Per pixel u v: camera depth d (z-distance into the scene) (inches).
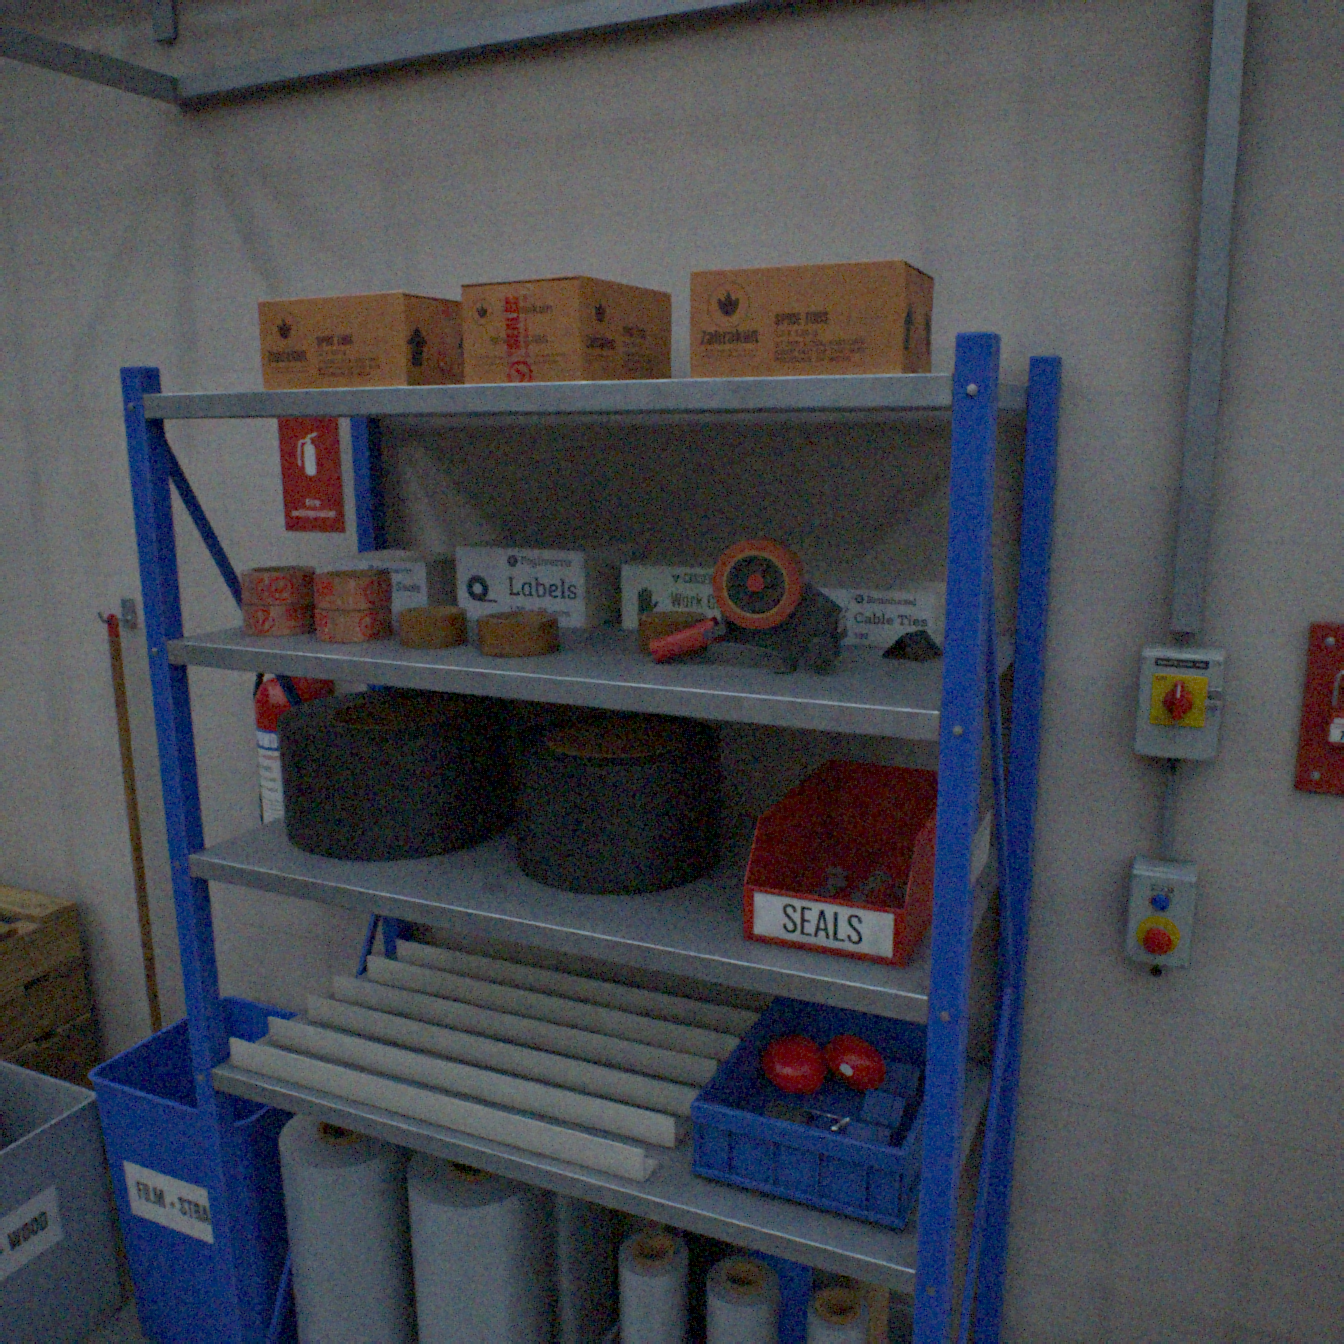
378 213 83.50
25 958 105.50
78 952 110.64
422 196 81.76
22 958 105.22
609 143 75.35
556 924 62.30
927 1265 56.66
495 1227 72.68
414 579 77.56
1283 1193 70.61
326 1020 81.16
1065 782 71.32
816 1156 60.82
